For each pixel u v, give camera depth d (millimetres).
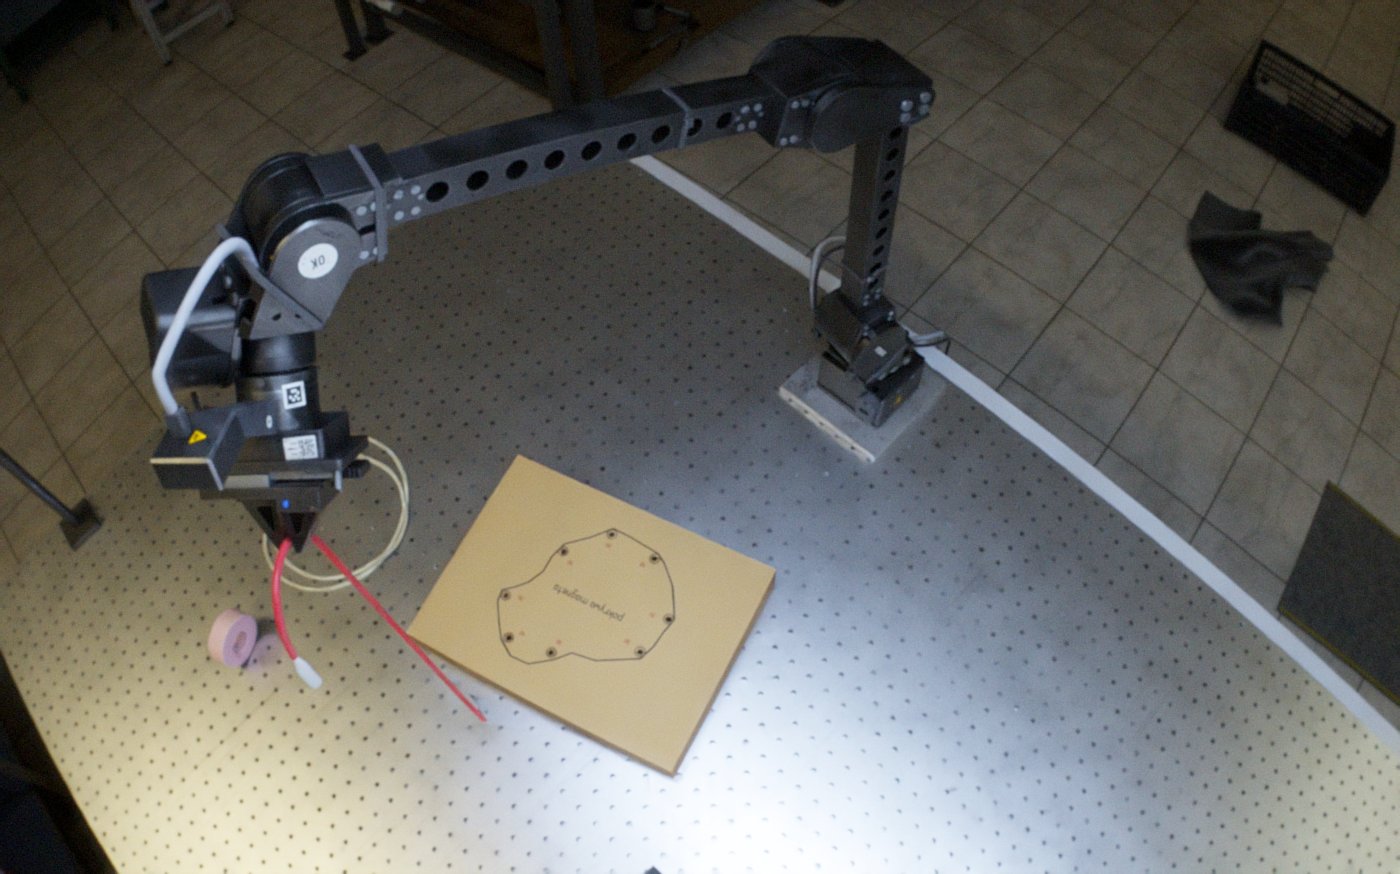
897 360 1086
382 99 2797
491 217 1359
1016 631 1049
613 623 1016
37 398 2295
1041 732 992
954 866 927
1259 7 3129
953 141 2629
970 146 2619
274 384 543
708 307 1269
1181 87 2804
